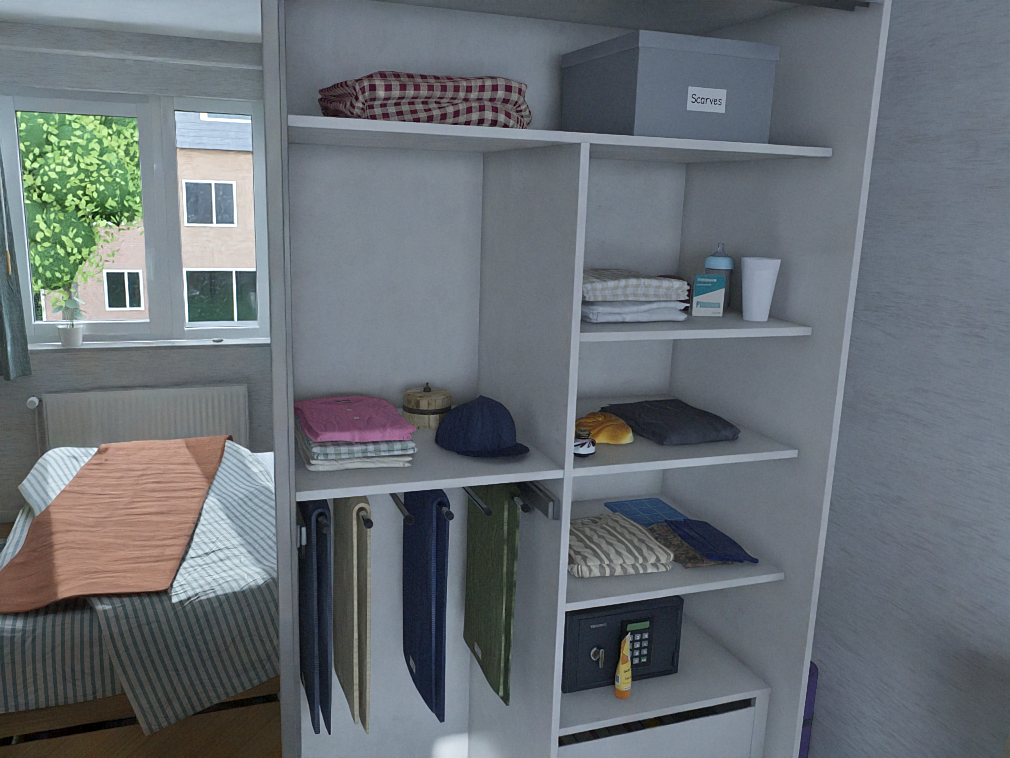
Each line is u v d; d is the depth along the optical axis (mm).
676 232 2351
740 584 1967
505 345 2030
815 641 2284
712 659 2188
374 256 2081
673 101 1704
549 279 1765
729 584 1956
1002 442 1727
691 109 1722
